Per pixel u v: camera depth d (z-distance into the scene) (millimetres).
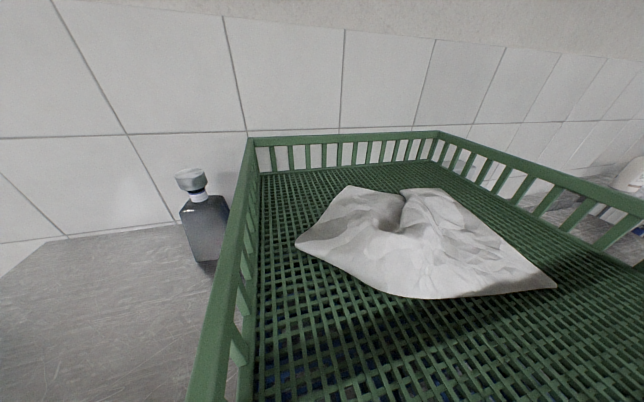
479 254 266
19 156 319
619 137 797
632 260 615
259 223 314
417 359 167
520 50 461
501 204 386
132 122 335
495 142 611
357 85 403
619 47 543
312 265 244
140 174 383
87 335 268
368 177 472
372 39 365
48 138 317
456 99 487
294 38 333
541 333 188
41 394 219
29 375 231
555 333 190
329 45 352
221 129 378
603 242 273
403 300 212
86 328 275
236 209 192
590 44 511
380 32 366
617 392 154
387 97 435
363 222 259
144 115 334
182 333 274
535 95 551
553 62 506
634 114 737
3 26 246
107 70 292
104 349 255
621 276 250
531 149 681
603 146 802
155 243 411
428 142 537
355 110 431
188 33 295
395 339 179
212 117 363
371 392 148
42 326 275
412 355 171
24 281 329
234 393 225
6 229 371
